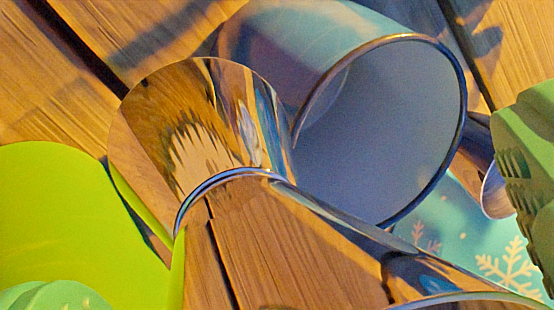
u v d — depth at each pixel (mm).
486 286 54
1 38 208
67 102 233
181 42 259
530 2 400
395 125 293
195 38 263
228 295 58
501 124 58
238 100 116
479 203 280
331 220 72
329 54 219
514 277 329
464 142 291
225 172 97
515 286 326
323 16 240
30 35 215
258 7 260
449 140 270
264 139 109
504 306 67
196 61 124
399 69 291
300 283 55
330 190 275
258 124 112
